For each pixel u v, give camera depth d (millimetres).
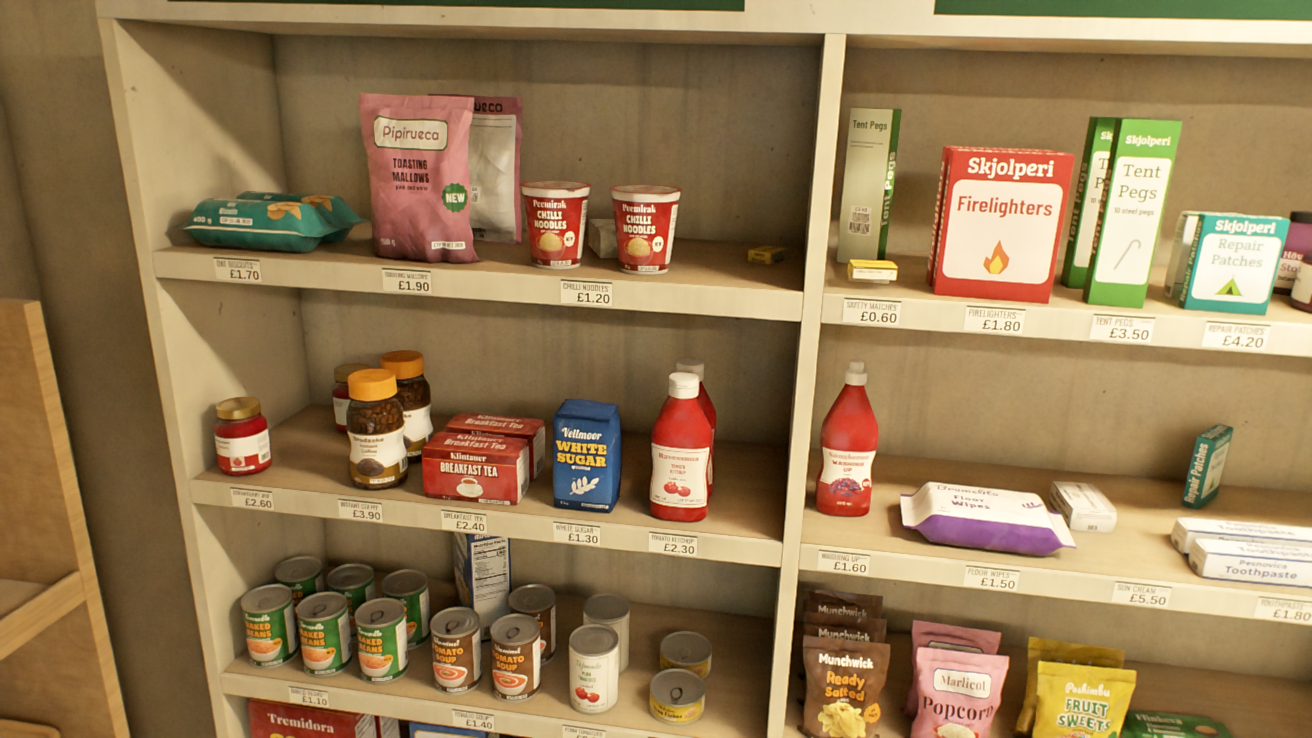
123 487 1690
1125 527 1195
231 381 1328
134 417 1634
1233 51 1035
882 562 1110
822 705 1231
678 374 1136
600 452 1157
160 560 1732
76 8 1402
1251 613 1052
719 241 1339
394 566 1644
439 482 1206
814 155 1025
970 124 1240
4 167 1487
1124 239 971
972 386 1358
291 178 1433
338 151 1406
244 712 1429
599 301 1061
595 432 1153
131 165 1107
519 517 1176
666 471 1151
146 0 1036
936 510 1121
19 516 1200
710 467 1221
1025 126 1229
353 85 1368
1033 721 1246
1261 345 953
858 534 1154
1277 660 1417
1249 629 1409
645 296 1051
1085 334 981
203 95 1218
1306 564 1047
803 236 1328
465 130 1073
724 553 1143
